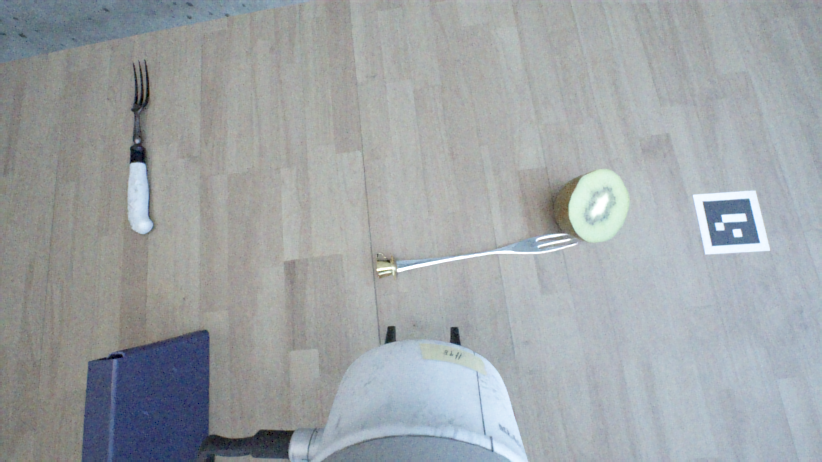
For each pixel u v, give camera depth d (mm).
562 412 244
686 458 231
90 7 391
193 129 318
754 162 263
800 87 270
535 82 293
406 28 315
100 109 333
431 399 105
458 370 119
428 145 292
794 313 241
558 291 260
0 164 333
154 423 218
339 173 295
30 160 330
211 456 114
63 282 302
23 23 401
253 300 282
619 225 240
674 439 234
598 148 277
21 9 382
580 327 253
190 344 257
